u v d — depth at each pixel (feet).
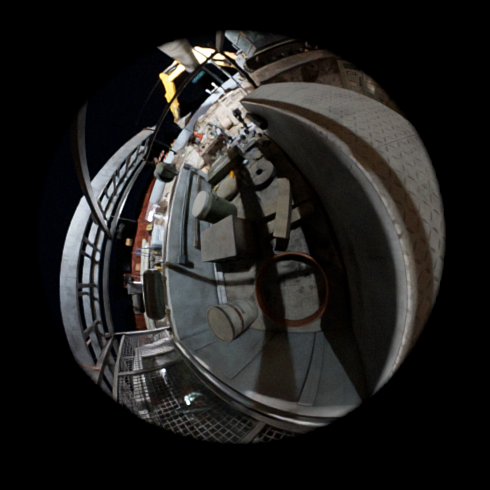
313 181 1.769
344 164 0.507
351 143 0.340
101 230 1.445
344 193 0.761
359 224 0.660
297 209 2.167
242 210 3.685
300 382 0.460
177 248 3.144
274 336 1.924
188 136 17.296
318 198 2.064
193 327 2.437
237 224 2.587
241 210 3.717
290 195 2.116
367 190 0.378
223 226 2.618
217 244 2.667
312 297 1.843
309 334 1.522
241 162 4.167
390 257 0.260
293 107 0.673
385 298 0.262
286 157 2.752
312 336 1.409
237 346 1.761
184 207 3.850
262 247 2.957
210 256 2.798
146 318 11.273
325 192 1.382
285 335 1.832
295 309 2.021
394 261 0.218
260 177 3.049
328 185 1.109
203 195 2.879
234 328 1.779
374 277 0.470
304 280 2.062
